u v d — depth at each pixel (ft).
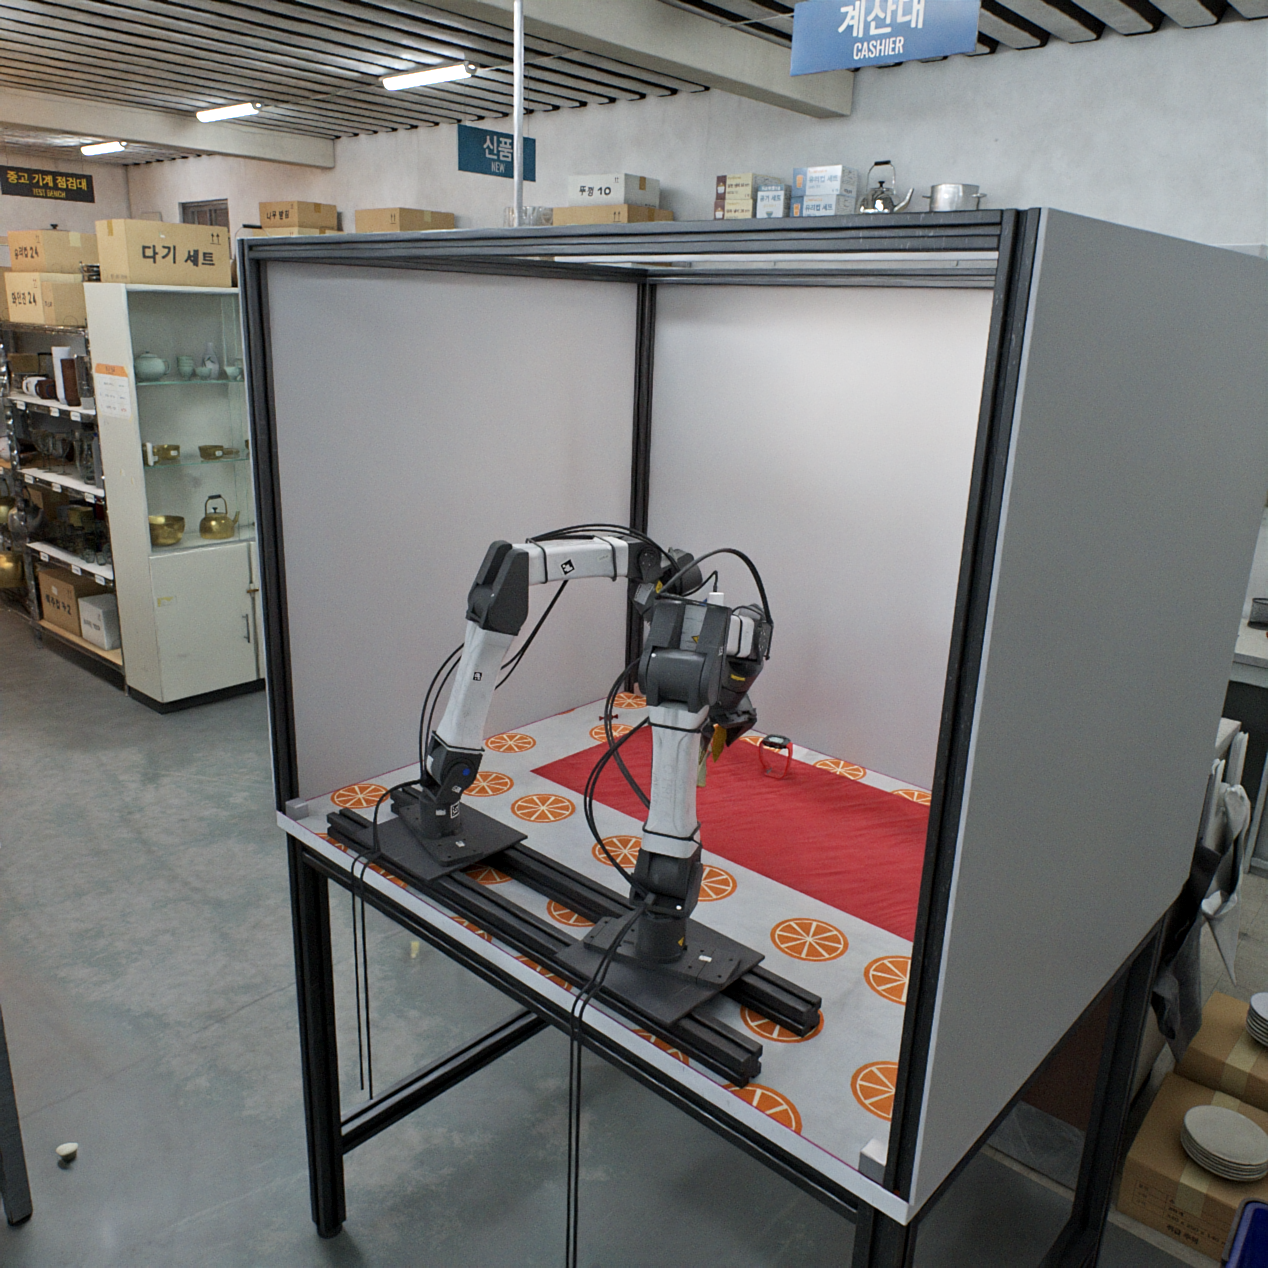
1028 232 2.658
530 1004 4.784
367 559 6.138
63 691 16.026
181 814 12.350
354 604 6.138
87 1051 8.442
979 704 2.991
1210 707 5.148
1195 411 3.901
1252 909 11.093
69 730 14.608
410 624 6.471
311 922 6.161
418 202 20.904
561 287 6.784
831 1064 4.143
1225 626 5.012
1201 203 12.172
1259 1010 7.969
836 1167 3.683
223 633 15.503
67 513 18.249
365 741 6.410
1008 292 2.731
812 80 13.885
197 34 13.717
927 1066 3.345
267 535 5.528
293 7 12.323
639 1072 4.357
